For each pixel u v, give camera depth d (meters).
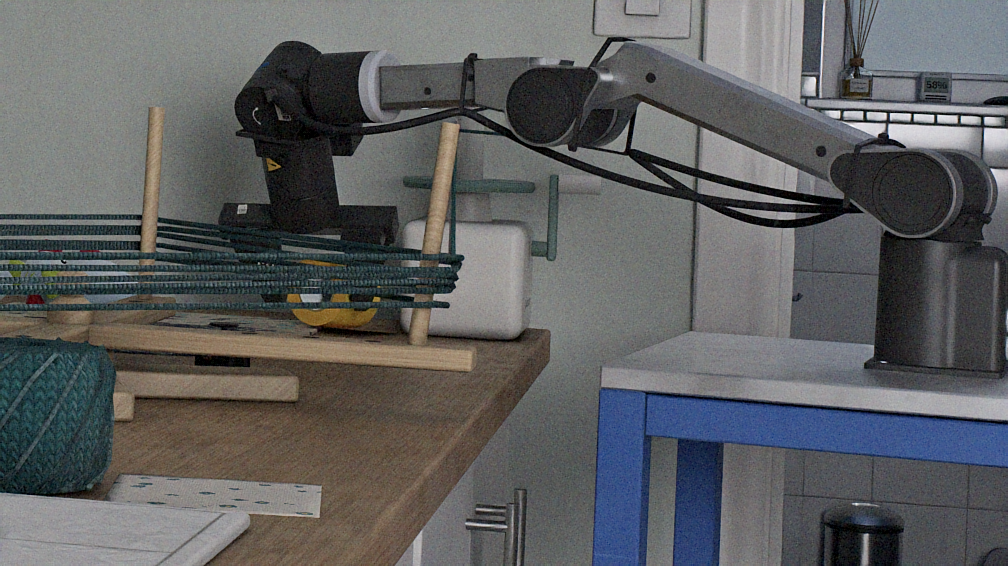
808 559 5.977
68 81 2.570
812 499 5.977
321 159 2.196
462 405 1.782
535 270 2.458
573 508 2.446
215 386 1.748
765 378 1.745
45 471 1.303
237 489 1.355
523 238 2.281
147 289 1.576
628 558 1.776
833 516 5.825
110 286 1.561
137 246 2.003
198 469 1.426
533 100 2.000
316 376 1.928
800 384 1.735
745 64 2.398
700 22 2.425
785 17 2.406
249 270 1.609
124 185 2.555
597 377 2.443
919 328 1.834
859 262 5.961
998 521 5.879
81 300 1.756
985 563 5.763
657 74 1.963
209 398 1.748
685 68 1.952
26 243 1.955
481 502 2.138
